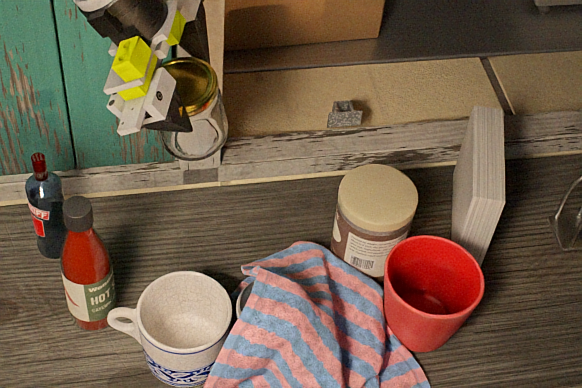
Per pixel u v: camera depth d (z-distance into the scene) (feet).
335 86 4.328
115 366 3.323
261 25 4.346
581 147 4.172
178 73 2.941
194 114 2.876
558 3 4.782
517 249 3.799
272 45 4.455
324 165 3.944
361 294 3.426
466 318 3.276
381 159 3.982
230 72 4.348
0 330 3.378
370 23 4.483
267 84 4.302
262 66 4.377
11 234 3.655
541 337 3.536
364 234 3.390
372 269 3.539
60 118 3.505
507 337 3.525
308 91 4.293
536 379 3.451
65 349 3.350
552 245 3.826
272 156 3.879
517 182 4.034
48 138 3.572
